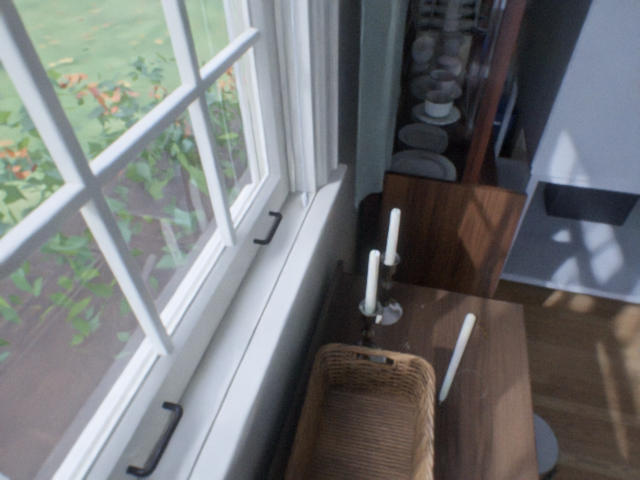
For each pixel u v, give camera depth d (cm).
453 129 193.6
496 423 91.3
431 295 116.7
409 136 182.0
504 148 337.1
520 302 226.8
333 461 85.5
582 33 135.0
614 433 177.1
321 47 72.1
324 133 83.3
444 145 175.5
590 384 192.9
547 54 174.0
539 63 185.6
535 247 224.4
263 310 67.9
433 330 108.5
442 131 182.8
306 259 75.4
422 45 172.9
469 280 155.8
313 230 80.9
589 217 236.7
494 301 115.0
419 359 86.2
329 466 84.7
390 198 146.0
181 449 52.3
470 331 106.6
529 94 195.1
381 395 95.7
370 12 77.4
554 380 194.4
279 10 65.4
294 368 97.5
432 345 105.3
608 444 174.0
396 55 96.0
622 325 215.7
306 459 81.9
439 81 144.8
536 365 199.9
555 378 195.1
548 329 214.3
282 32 67.7
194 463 51.4
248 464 74.1
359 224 171.6
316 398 86.7
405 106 210.2
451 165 162.9
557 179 171.3
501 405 94.2
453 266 154.3
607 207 229.9
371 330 94.3
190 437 53.3
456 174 158.6
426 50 172.7
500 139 274.8
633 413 183.1
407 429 89.9
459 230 145.8
